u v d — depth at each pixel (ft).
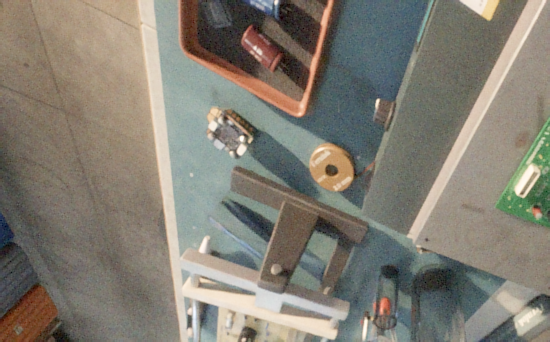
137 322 6.360
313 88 0.774
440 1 0.528
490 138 0.639
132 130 3.634
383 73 0.771
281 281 0.789
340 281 1.304
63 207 4.410
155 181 4.097
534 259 0.872
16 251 4.881
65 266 5.249
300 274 1.279
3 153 3.860
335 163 0.904
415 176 0.743
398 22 0.700
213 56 0.737
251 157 0.929
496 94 0.581
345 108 0.829
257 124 0.862
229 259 1.226
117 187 4.170
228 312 0.914
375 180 0.764
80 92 3.359
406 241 1.146
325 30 0.668
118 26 2.951
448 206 0.755
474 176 0.698
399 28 0.708
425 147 0.695
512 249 0.847
